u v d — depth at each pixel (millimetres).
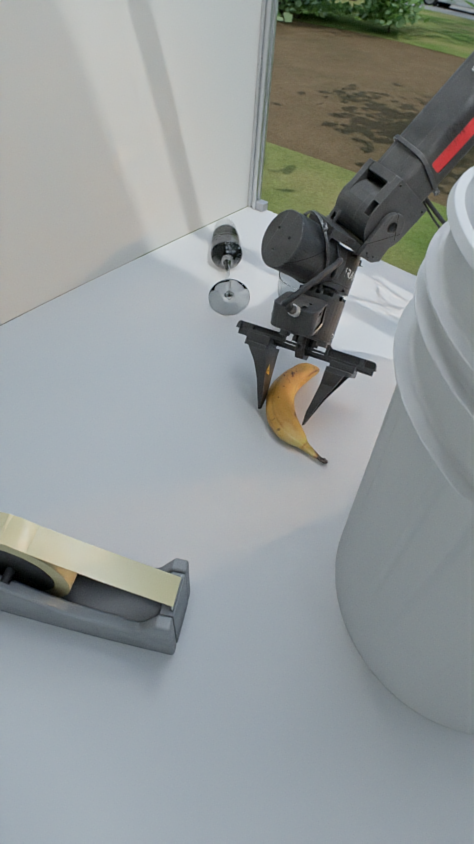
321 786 346
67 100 585
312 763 357
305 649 417
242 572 463
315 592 453
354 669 407
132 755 355
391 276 837
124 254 807
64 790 334
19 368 635
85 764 347
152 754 356
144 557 468
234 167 897
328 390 545
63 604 384
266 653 414
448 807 335
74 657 402
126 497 512
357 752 363
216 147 833
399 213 490
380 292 801
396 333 290
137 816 326
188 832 321
